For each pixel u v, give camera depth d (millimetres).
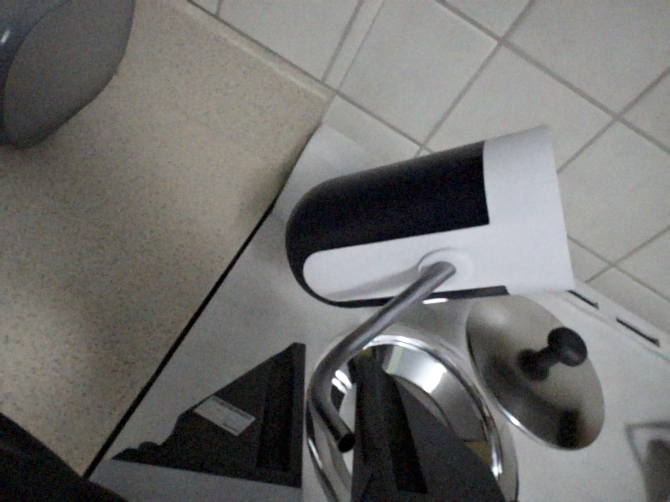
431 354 437
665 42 327
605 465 436
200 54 428
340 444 142
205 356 336
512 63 367
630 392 457
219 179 444
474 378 429
